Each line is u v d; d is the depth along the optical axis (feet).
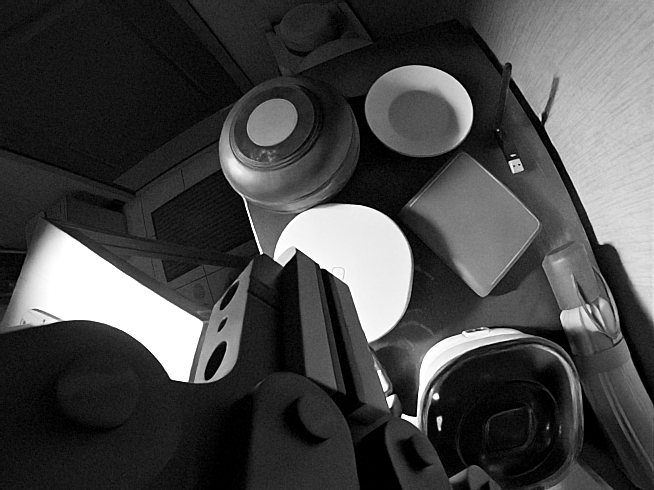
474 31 1.066
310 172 0.785
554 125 0.887
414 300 0.944
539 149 0.923
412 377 0.914
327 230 0.884
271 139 0.776
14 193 3.259
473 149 0.966
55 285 1.240
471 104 0.903
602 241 0.852
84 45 2.112
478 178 0.896
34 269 1.290
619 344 0.657
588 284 0.706
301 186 0.798
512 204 0.867
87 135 3.033
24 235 4.149
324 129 0.776
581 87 0.683
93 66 2.311
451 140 0.920
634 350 0.828
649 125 0.547
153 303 1.095
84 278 1.196
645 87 0.525
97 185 3.954
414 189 0.986
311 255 0.881
